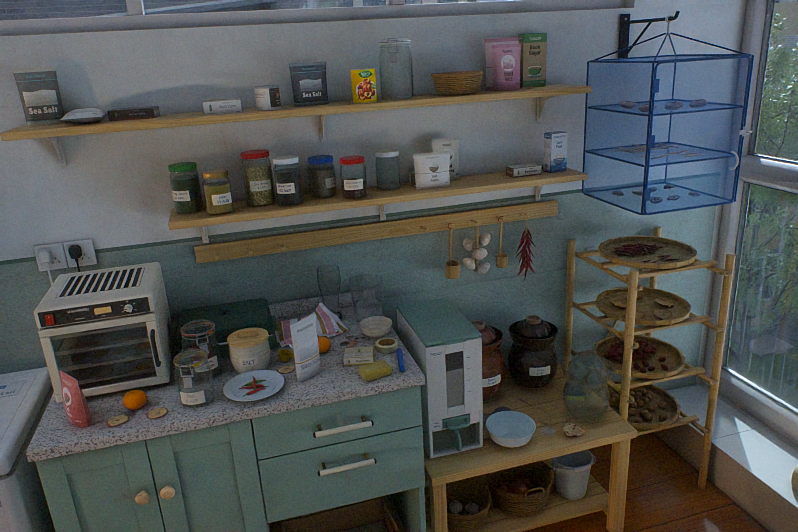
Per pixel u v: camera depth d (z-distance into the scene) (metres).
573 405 2.334
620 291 2.579
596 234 2.544
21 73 1.773
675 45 2.384
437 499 2.035
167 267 2.105
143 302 1.719
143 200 2.019
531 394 2.422
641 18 2.312
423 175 2.095
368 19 2.097
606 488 2.568
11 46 1.793
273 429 1.740
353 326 2.150
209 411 1.683
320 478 1.832
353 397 1.763
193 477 1.722
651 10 2.313
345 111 1.911
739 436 2.556
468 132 2.258
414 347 2.064
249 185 1.985
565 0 2.267
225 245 2.117
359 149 2.166
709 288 2.799
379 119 2.154
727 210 2.653
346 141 2.145
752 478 2.346
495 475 2.432
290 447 1.772
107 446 1.604
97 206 1.986
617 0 2.322
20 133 1.687
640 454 2.764
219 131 2.020
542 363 2.379
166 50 1.907
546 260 2.515
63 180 1.936
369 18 2.096
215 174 1.886
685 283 2.752
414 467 1.915
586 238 2.536
